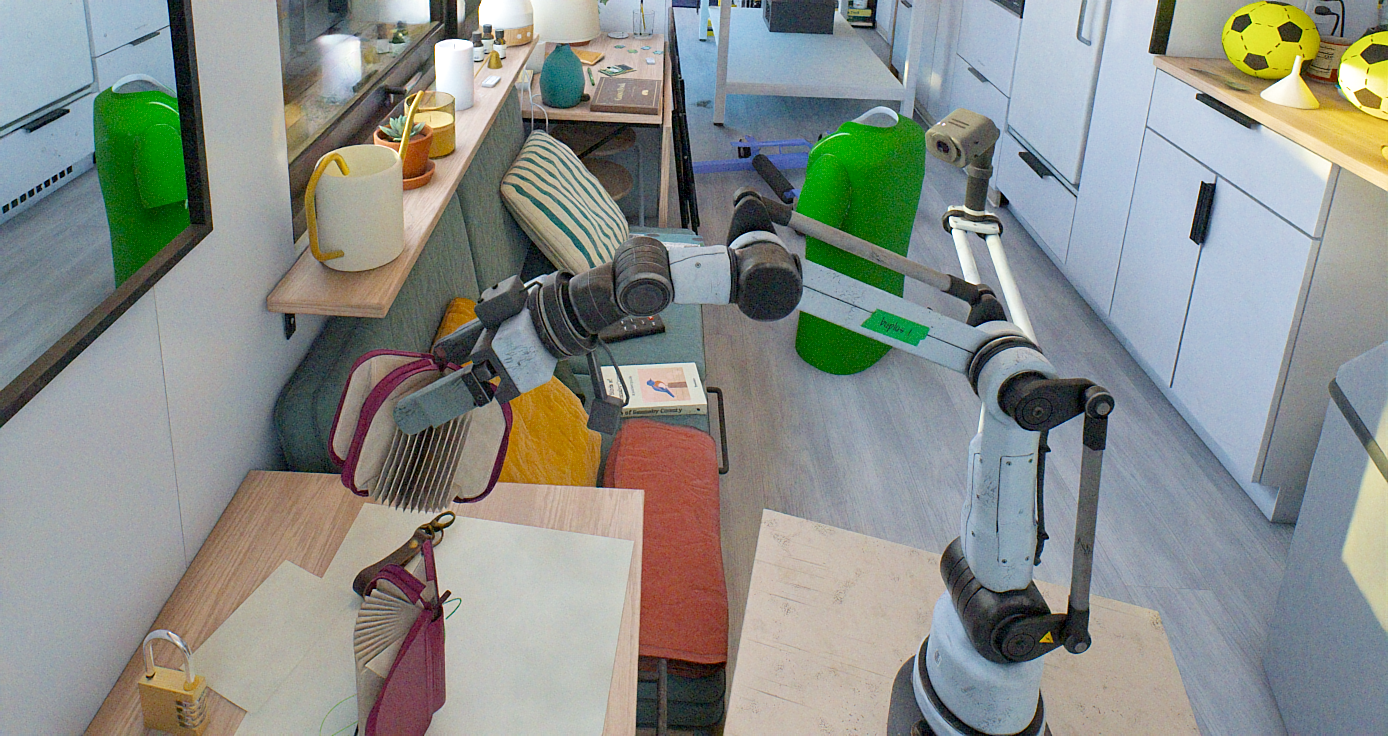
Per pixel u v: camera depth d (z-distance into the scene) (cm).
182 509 79.5
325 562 81.9
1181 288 212.2
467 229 157.4
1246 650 158.1
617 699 70.4
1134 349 242.4
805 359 236.0
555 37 209.0
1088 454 67.9
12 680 58.6
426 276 130.5
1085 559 70.2
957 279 75.3
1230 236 195.1
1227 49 209.5
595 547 84.6
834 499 189.2
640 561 83.4
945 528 182.6
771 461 199.5
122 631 71.0
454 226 147.1
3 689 57.8
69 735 64.8
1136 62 236.5
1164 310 218.9
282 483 91.0
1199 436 212.5
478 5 216.7
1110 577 172.3
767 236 68.7
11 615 58.3
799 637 94.9
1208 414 200.1
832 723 86.1
